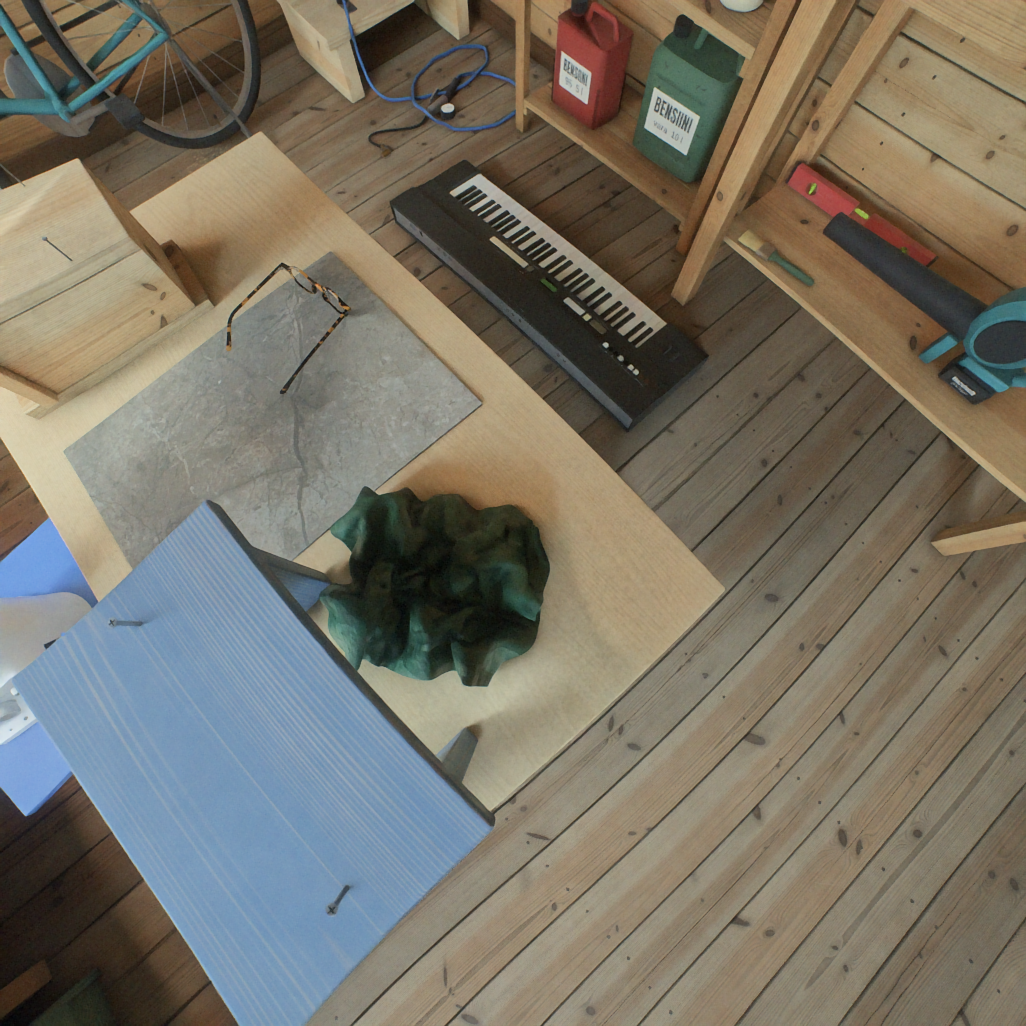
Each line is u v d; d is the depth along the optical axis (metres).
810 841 1.030
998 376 0.955
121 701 0.300
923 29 0.941
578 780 1.076
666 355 1.249
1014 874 1.011
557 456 0.563
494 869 1.028
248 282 0.634
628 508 0.547
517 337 1.356
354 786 0.288
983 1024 0.949
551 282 1.309
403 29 1.721
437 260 1.430
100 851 1.037
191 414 0.581
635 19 1.321
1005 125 0.939
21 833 1.049
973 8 0.614
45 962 0.986
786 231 1.150
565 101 1.405
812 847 1.026
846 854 1.021
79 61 1.232
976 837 1.027
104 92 1.291
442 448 0.567
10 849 1.041
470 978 0.971
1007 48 0.613
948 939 0.981
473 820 0.283
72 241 0.487
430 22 1.729
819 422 1.287
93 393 0.595
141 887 1.018
